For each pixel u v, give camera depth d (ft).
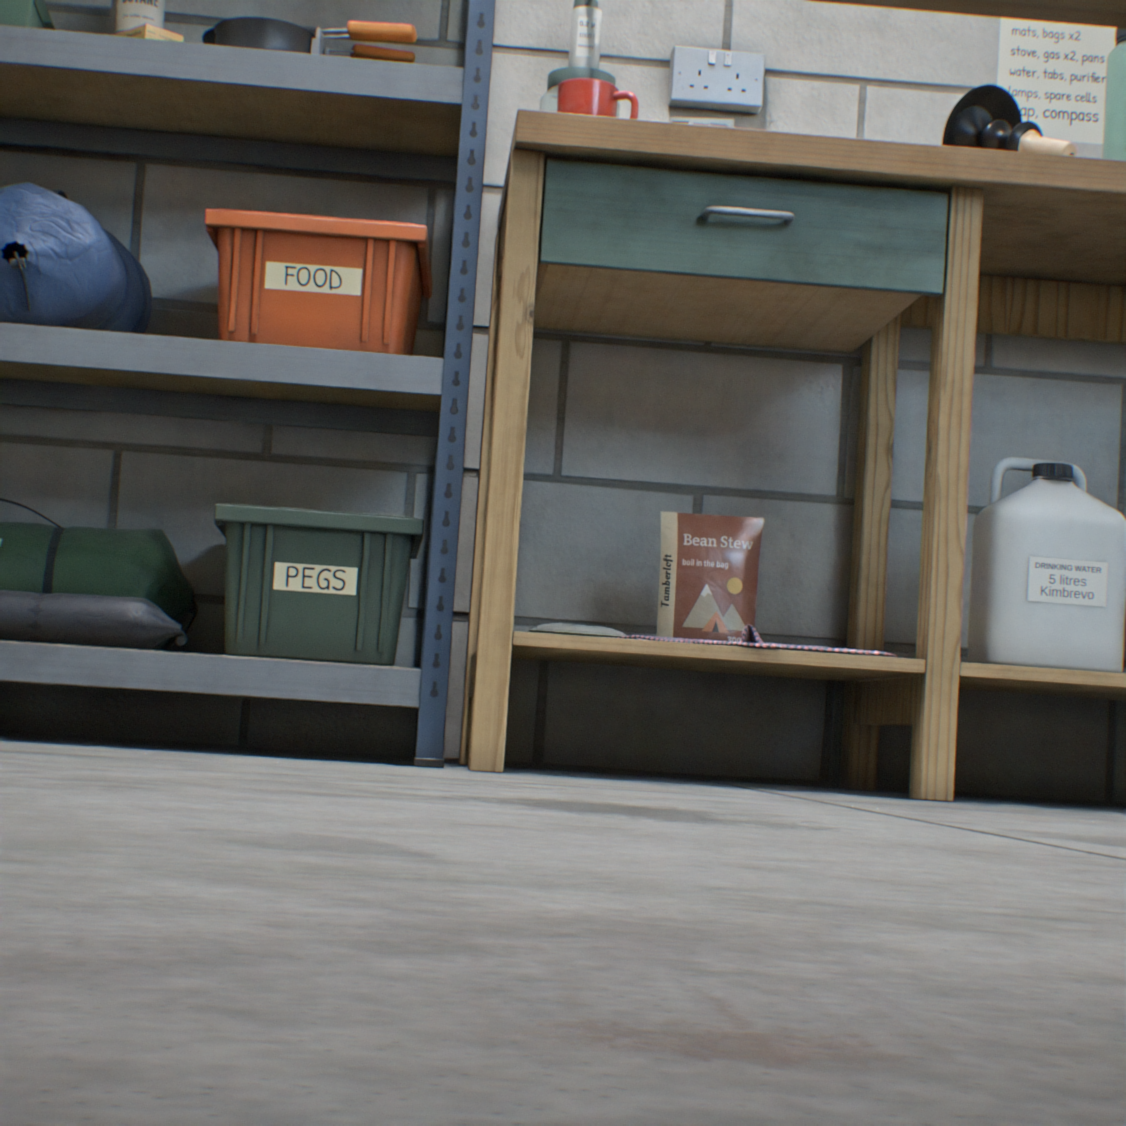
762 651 8.857
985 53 10.917
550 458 10.556
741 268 8.971
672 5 10.805
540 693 10.466
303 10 10.645
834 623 10.603
